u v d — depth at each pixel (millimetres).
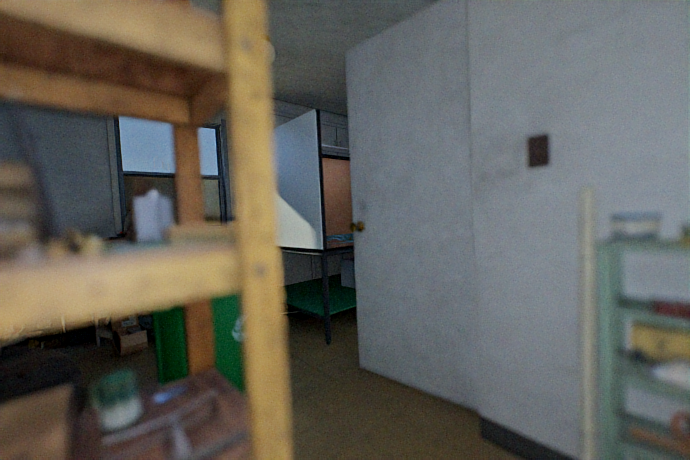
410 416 1501
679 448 789
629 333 955
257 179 721
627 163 933
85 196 2980
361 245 1913
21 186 660
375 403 1618
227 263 712
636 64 905
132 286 591
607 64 953
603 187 979
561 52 1039
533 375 1169
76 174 2937
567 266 1065
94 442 812
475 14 1245
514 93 1156
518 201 1170
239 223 711
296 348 2351
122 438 822
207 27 683
